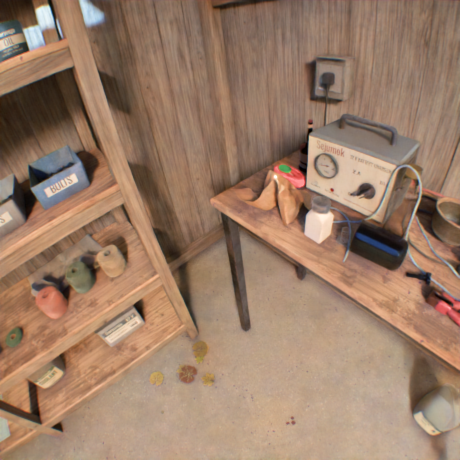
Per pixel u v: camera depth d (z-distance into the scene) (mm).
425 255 487
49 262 961
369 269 493
